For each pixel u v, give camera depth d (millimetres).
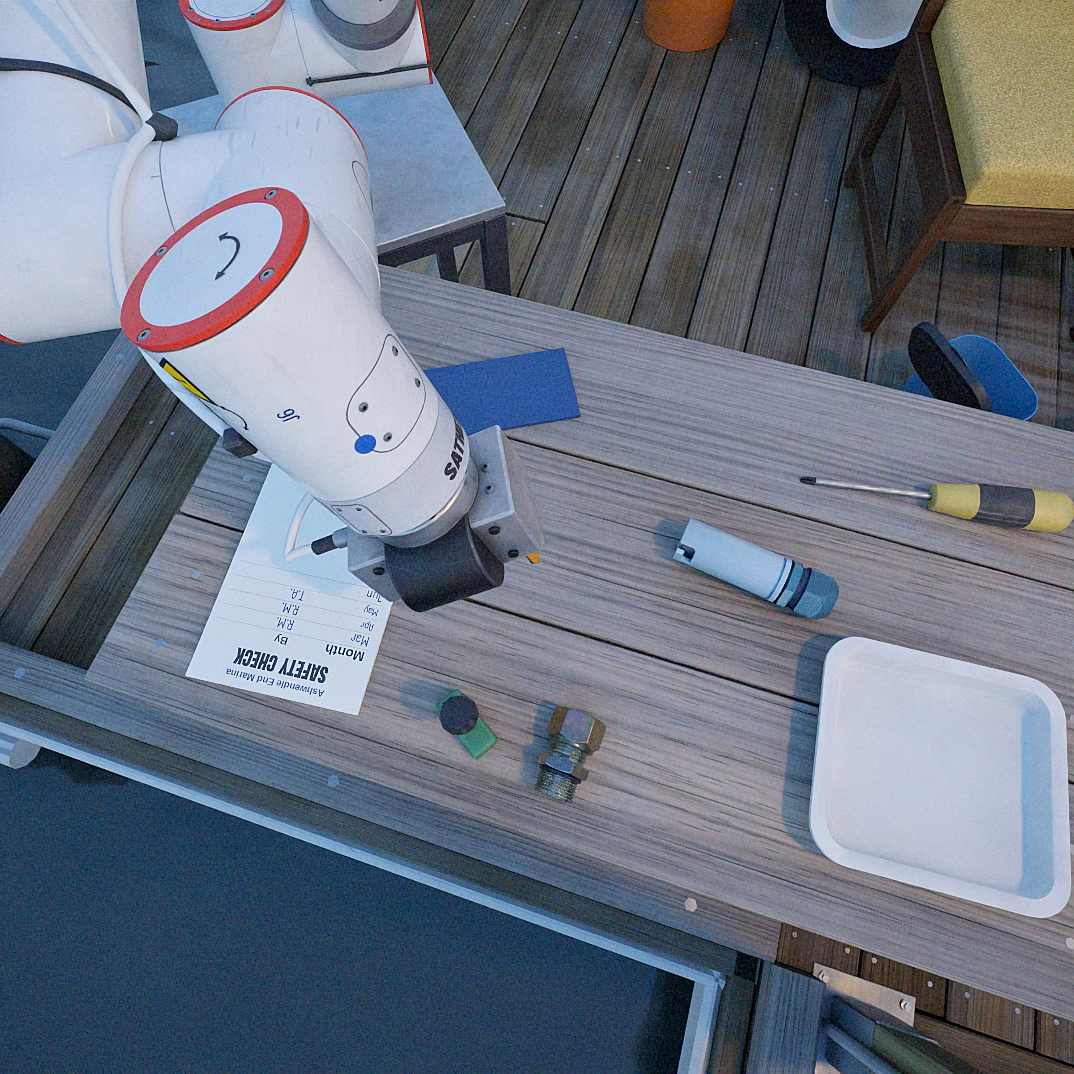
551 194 1858
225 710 523
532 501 402
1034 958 456
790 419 615
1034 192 1288
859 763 500
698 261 1764
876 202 1700
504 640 542
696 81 2022
